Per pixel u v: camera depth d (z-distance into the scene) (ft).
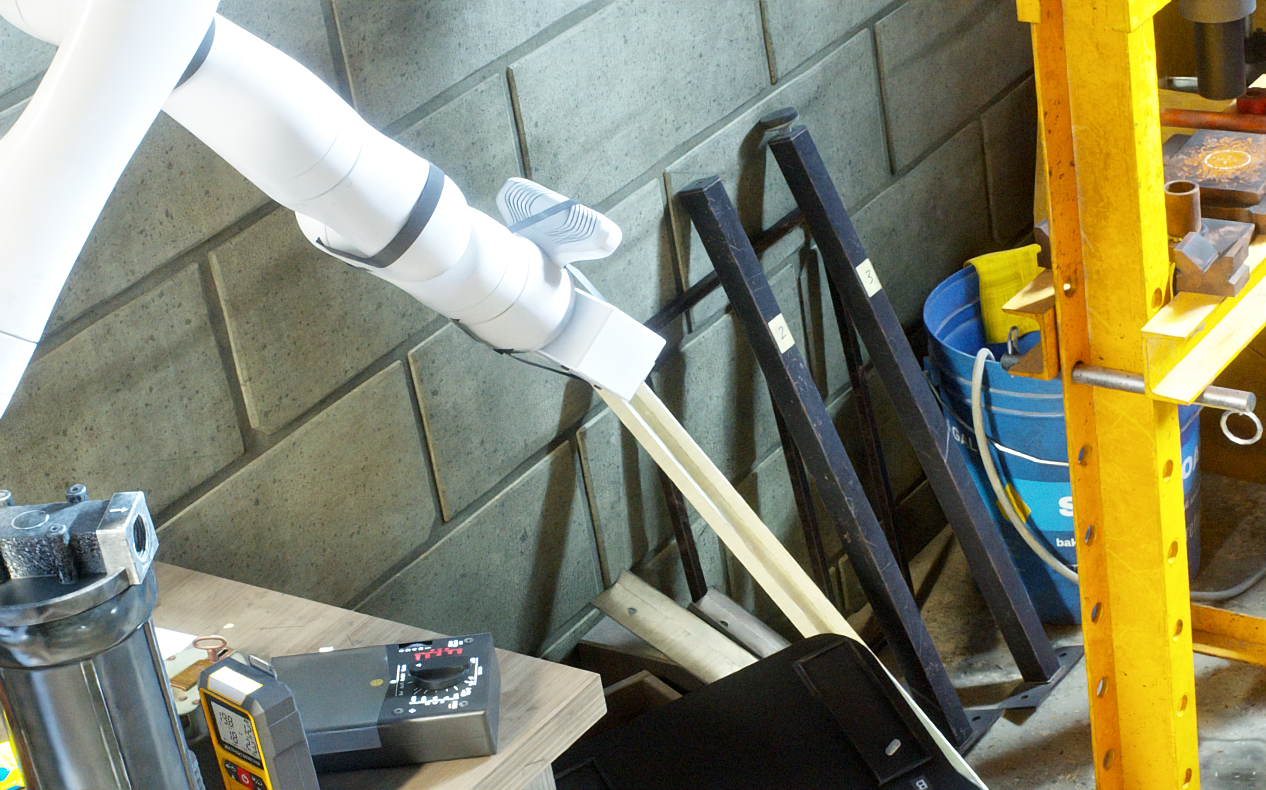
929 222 10.860
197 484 7.783
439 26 8.255
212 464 7.818
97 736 5.213
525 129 8.687
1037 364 8.328
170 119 7.429
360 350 8.244
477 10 8.384
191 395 7.696
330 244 5.647
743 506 9.234
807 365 10.354
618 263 9.226
